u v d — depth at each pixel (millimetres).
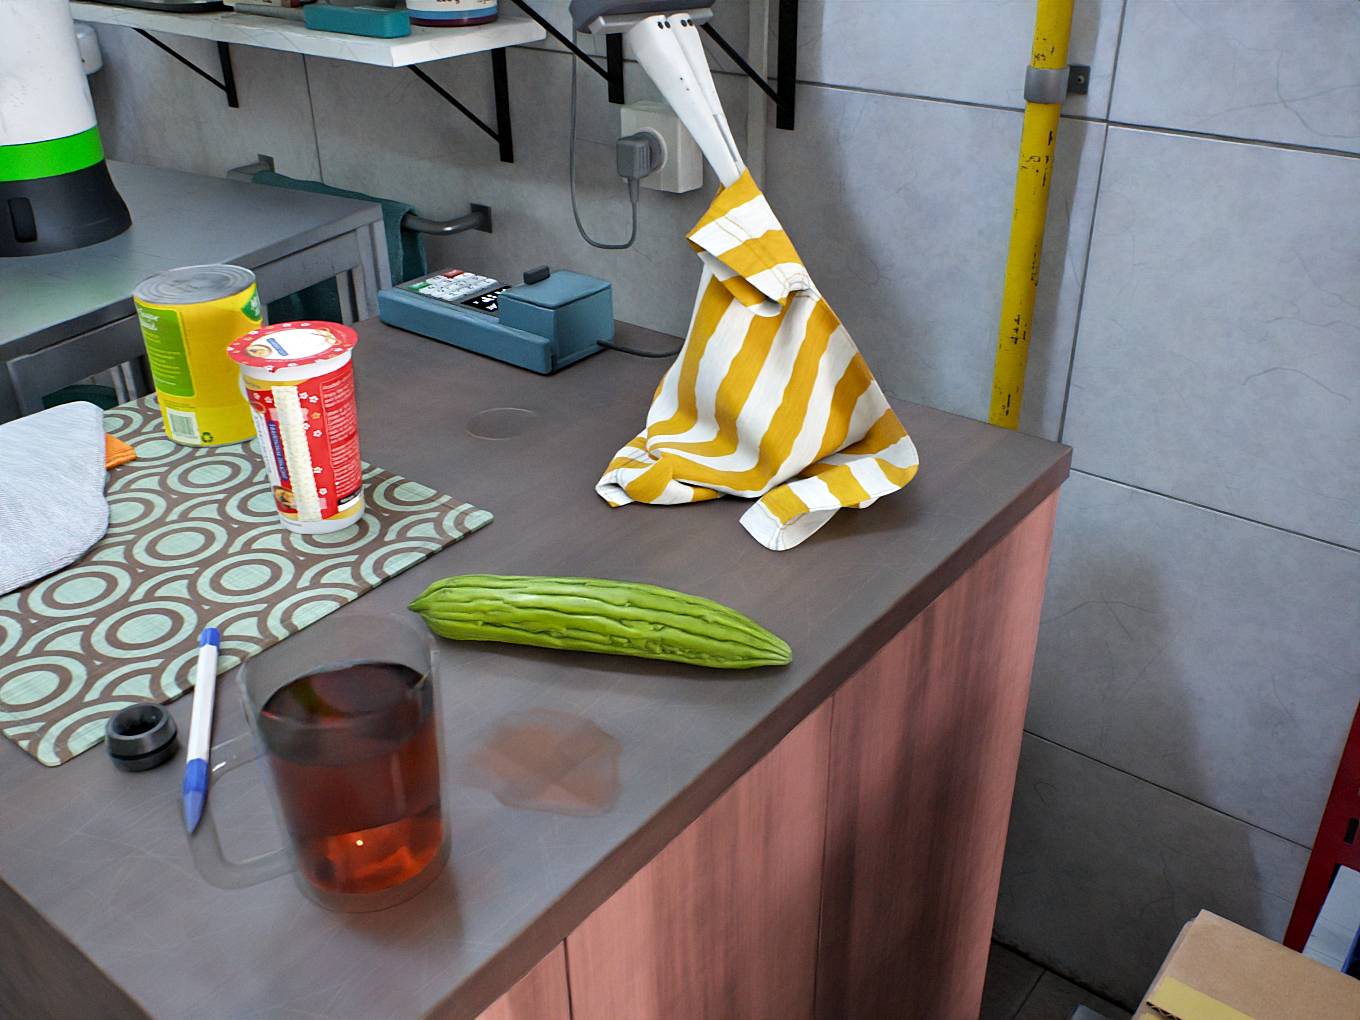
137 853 513
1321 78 849
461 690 607
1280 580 1006
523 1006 496
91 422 834
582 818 529
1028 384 1078
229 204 1266
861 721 685
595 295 955
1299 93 860
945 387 1130
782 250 716
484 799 539
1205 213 931
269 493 778
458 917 482
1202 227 936
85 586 686
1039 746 1225
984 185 1031
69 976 511
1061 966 1323
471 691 606
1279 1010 607
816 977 750
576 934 512
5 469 774
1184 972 627
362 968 461
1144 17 903
